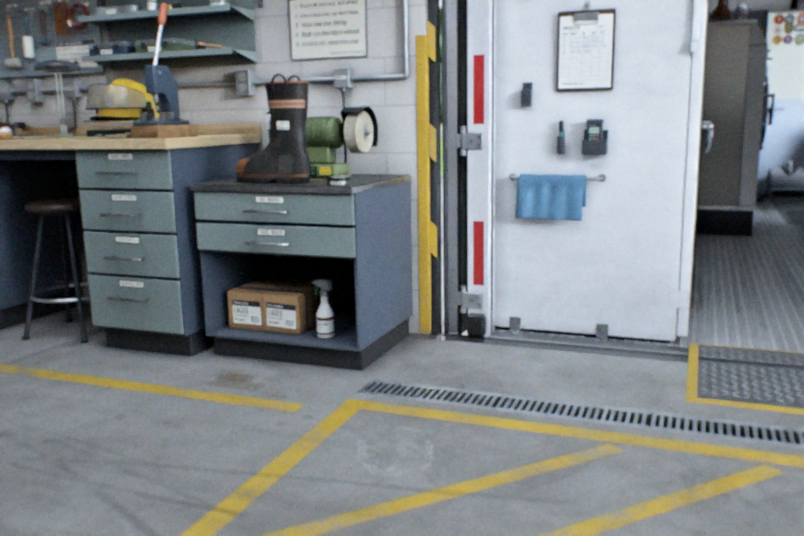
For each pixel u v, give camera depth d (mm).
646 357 3066
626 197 3178
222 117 3619
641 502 1925
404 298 3329
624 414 2523
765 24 7553
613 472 2088
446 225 3402
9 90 4021
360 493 1997
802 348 3153
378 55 3280
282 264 3624
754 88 5801
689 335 3364
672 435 2321
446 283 3454
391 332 3235
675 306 3188
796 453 2184
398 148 3327
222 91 3593
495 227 3407
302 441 2325
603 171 3192
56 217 3920
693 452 2201
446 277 3449
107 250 3162
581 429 2376
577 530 1800
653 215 3153
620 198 3188
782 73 8470
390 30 3240
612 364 2989
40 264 3841
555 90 3201
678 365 2963
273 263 3614
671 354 3109
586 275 3300
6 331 3625
